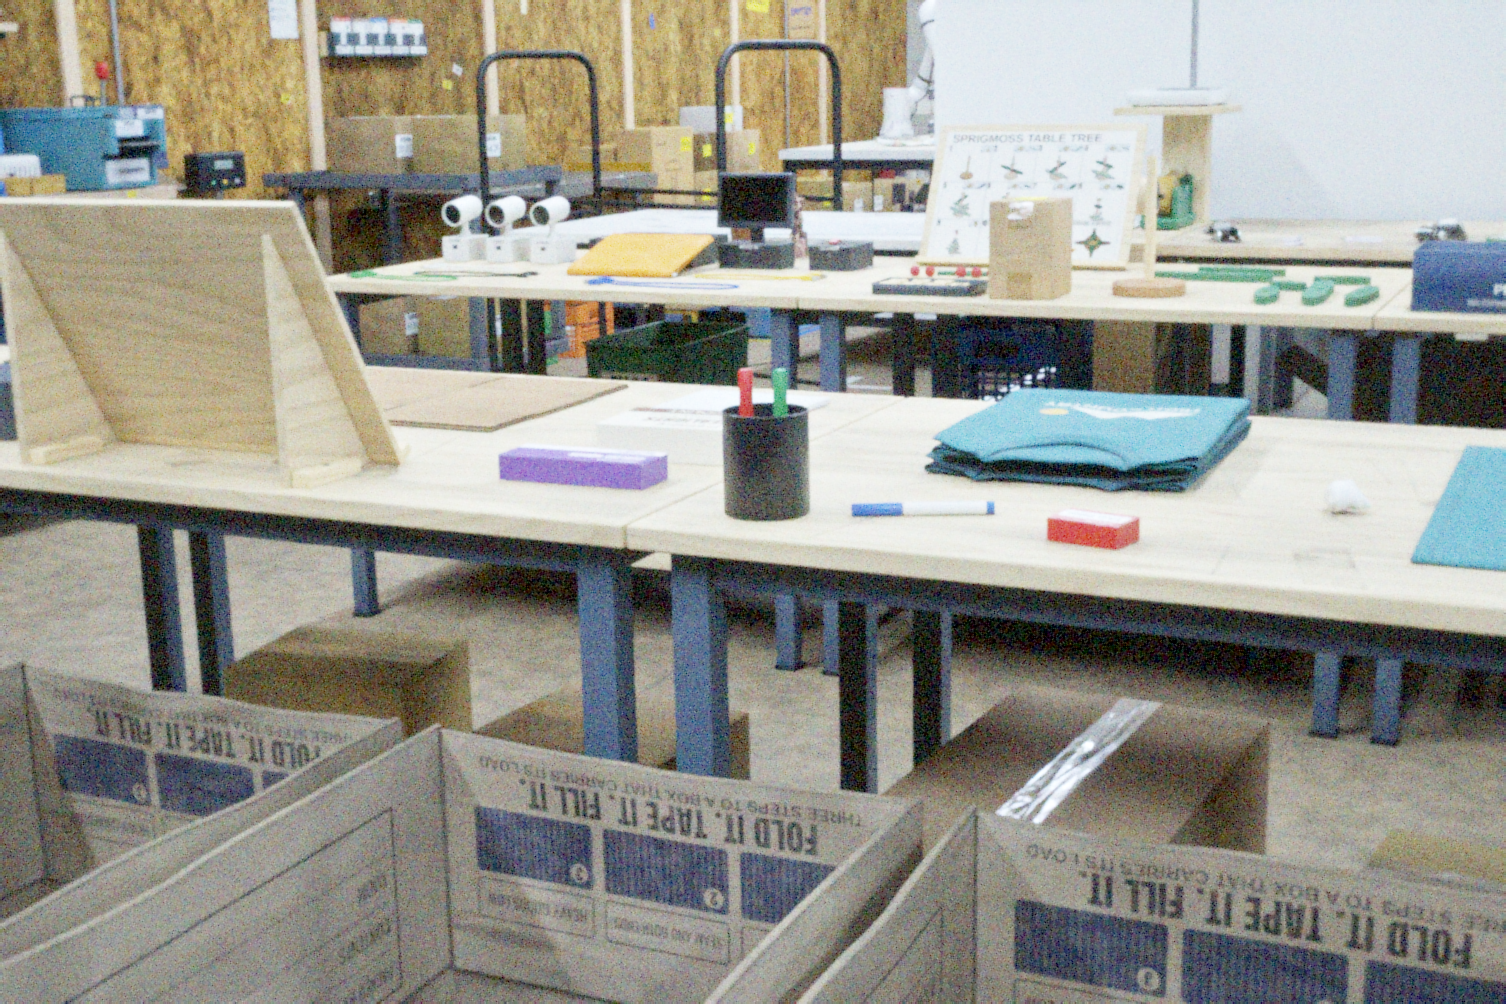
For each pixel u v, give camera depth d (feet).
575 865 6.003
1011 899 5.363
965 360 14.965
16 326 6.822
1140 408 6.956
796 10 36.015
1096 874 5.233
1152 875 5.160
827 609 12.161
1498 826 9.621
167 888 4.995
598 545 5.843
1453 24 14.566
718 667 5.931
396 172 22.035
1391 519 5.657
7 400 7.327
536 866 6.070
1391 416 10.407
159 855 5.239
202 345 6.746
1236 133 15.442
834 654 12.207
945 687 7.980
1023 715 7.050
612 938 5.996
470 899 6.212
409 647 8.281
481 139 20.523
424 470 6.663
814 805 5.575
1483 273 10.144
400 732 6.216
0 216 6.697
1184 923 5.148
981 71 16.264
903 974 4.881
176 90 21.111
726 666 5.984
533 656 12.793
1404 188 14.967
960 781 6.408
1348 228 14.137
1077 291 11.621
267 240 6.238
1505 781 10.219
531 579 14.767
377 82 24.416
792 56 36.045
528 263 14.119
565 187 25.462
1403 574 5.047
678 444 6.671
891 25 40.558
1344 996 4.998
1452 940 4.838
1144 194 13.729
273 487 6.433
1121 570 5.145
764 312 27.755
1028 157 13.231
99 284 6.739
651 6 30.876
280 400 6.354
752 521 5.799
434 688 8.105
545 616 13.741
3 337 16.323
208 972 5.188
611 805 5.889
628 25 30.111
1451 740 10.853
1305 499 5.940
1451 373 12.269
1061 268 11.319
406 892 6.025
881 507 5.814
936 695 7.946
